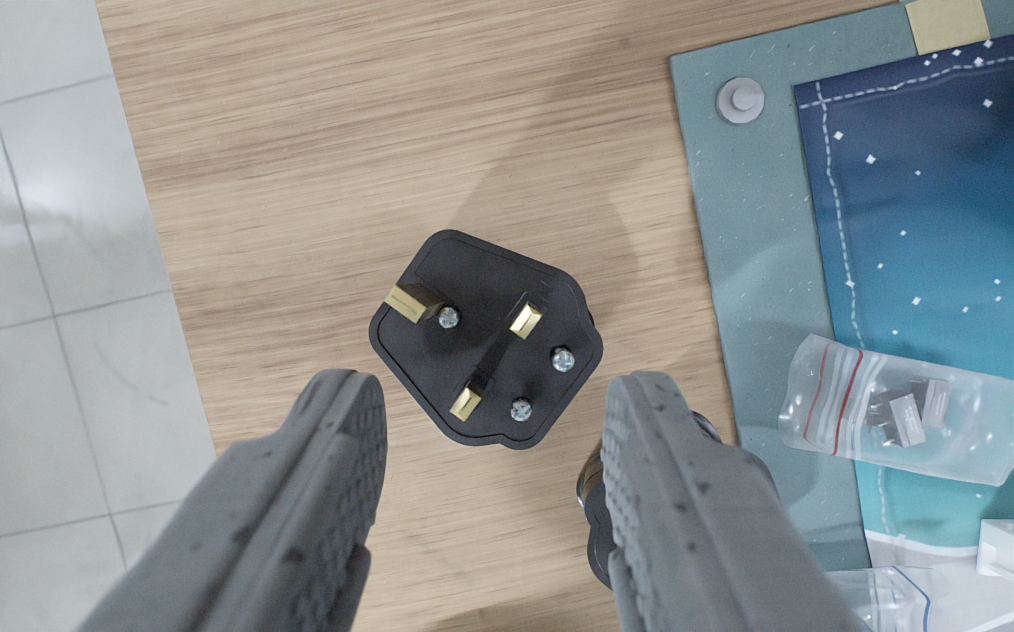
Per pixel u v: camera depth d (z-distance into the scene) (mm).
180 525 58
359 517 88
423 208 145
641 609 72
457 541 153
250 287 149
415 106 142
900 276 139
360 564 82
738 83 135
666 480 66
